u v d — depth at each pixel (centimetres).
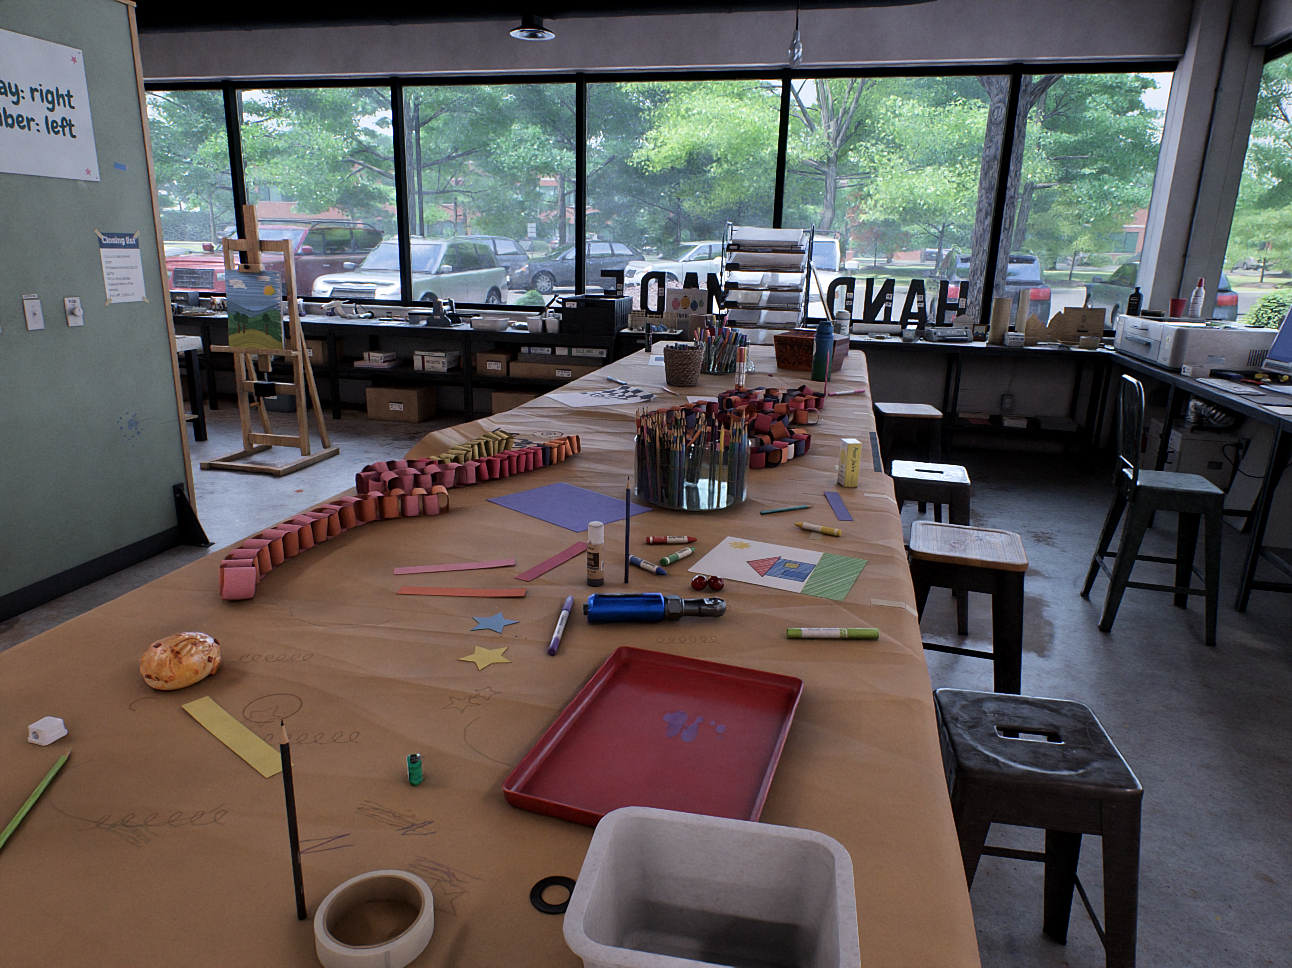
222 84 739.0
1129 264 1645.1
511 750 96.0
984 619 350.8
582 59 658.2
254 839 80.7
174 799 86.2
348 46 698.7
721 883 68.2
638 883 69.4
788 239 609.5
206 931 69.9
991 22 588.4
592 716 102.6
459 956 68.1
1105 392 575.9
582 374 657.7
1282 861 213.0
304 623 126.0
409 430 676.1
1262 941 187.7
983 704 165.5
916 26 599.6
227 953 67.8
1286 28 499.3
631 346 642.4
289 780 67.7
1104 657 320.0
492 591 139.5
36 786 87.7
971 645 327.0
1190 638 338.0
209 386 732.3
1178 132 565.4
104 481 366.6
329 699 105.7
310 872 76.7
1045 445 651.7
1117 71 588.3
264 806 85.5
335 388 703.8
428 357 691.0
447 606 133.7
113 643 118.8
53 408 339.6
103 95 349.7
